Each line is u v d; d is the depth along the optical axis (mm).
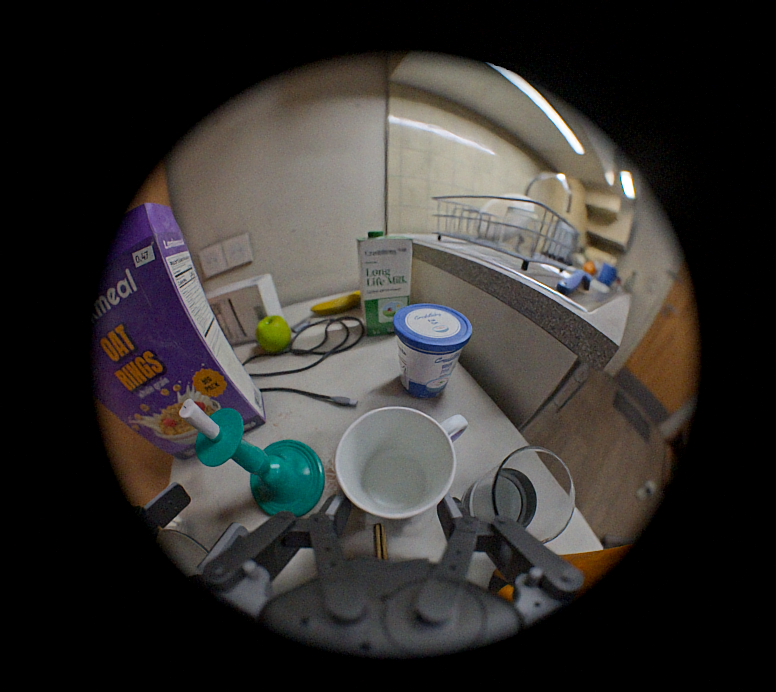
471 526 64
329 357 329
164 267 63
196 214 218
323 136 242
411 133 292
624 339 995
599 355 115
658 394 632
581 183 525
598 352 116
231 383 157
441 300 365
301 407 245
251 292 296
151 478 87
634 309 826
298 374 295
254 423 203
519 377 229
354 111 211
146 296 60
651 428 623
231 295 284
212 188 202
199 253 280
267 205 313
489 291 243
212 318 147
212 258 311
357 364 316
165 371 95
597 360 118
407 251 279
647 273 594
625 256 754
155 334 77
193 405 67
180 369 107
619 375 1091
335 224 430
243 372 205
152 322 71
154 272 58
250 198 277
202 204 212
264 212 321
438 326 208
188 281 99
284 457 164
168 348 91
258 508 129
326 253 476
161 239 53
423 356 199
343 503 92
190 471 131
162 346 86
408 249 277
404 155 341
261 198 292
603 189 433
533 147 350
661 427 549
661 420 566
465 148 353
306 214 378
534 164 421
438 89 176
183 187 149
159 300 71
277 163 248
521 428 572
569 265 598
